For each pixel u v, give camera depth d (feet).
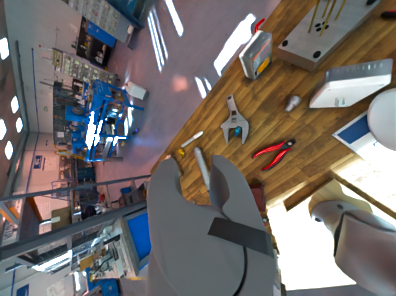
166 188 0.283
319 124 0.879
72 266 11.448
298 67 0.967
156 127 7.142
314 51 0.798
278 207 1.056
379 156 0.660
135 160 8.904
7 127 12.153
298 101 0.917
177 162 1.958
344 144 0.779
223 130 1.423
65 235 2.662
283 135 1.054
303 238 0.912
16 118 14.308
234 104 1.341
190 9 5.585
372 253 0.429
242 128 1.268
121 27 9.543
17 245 2.126
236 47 3.993
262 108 1.179
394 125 0.608
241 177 0.297
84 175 17.753
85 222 3.185
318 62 0.822
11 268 2.940
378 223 0.457
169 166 0.384
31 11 10.111
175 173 0.341
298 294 2.629
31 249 2.174
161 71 7.069
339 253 0.556
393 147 0.565
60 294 9.652
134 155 9.037
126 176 10.066
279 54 1.020
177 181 0.370
